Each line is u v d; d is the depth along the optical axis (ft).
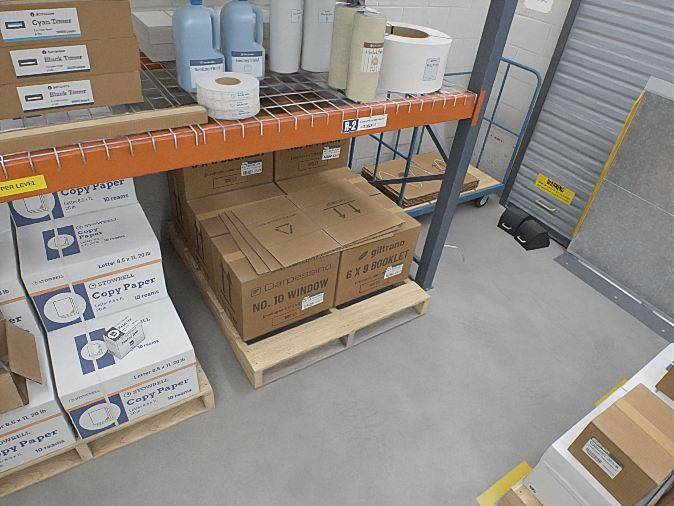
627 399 4.582
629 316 8.563
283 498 5.309
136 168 4.180
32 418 4.521
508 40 10.356
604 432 4.241
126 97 4.643
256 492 5.331
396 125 5.719
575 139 9.455
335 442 5.955
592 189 9.426
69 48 4.102
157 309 5.690
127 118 4.112
